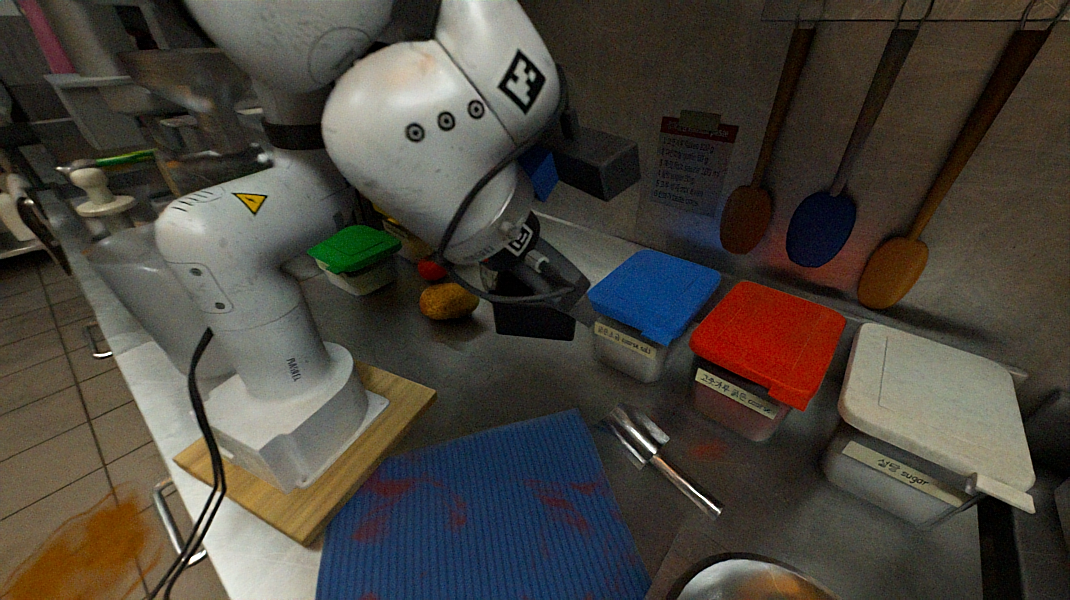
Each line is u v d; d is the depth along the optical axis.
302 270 0.809
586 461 0.454
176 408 0.519
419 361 0.593
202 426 0.385
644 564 0.371
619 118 0.614
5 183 2.505
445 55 0.177
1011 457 0.334
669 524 0.401
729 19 0.473
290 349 0.383
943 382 0.400
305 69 0.199
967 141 0.375
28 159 1.457
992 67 0.365
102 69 0.867
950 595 0.351
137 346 0.619
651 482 0.437
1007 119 0.372
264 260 0.339
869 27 0.403
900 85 0.407
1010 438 0.349
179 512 1.252
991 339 0.449
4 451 1.428
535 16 0.628
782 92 0.447
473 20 0.173
